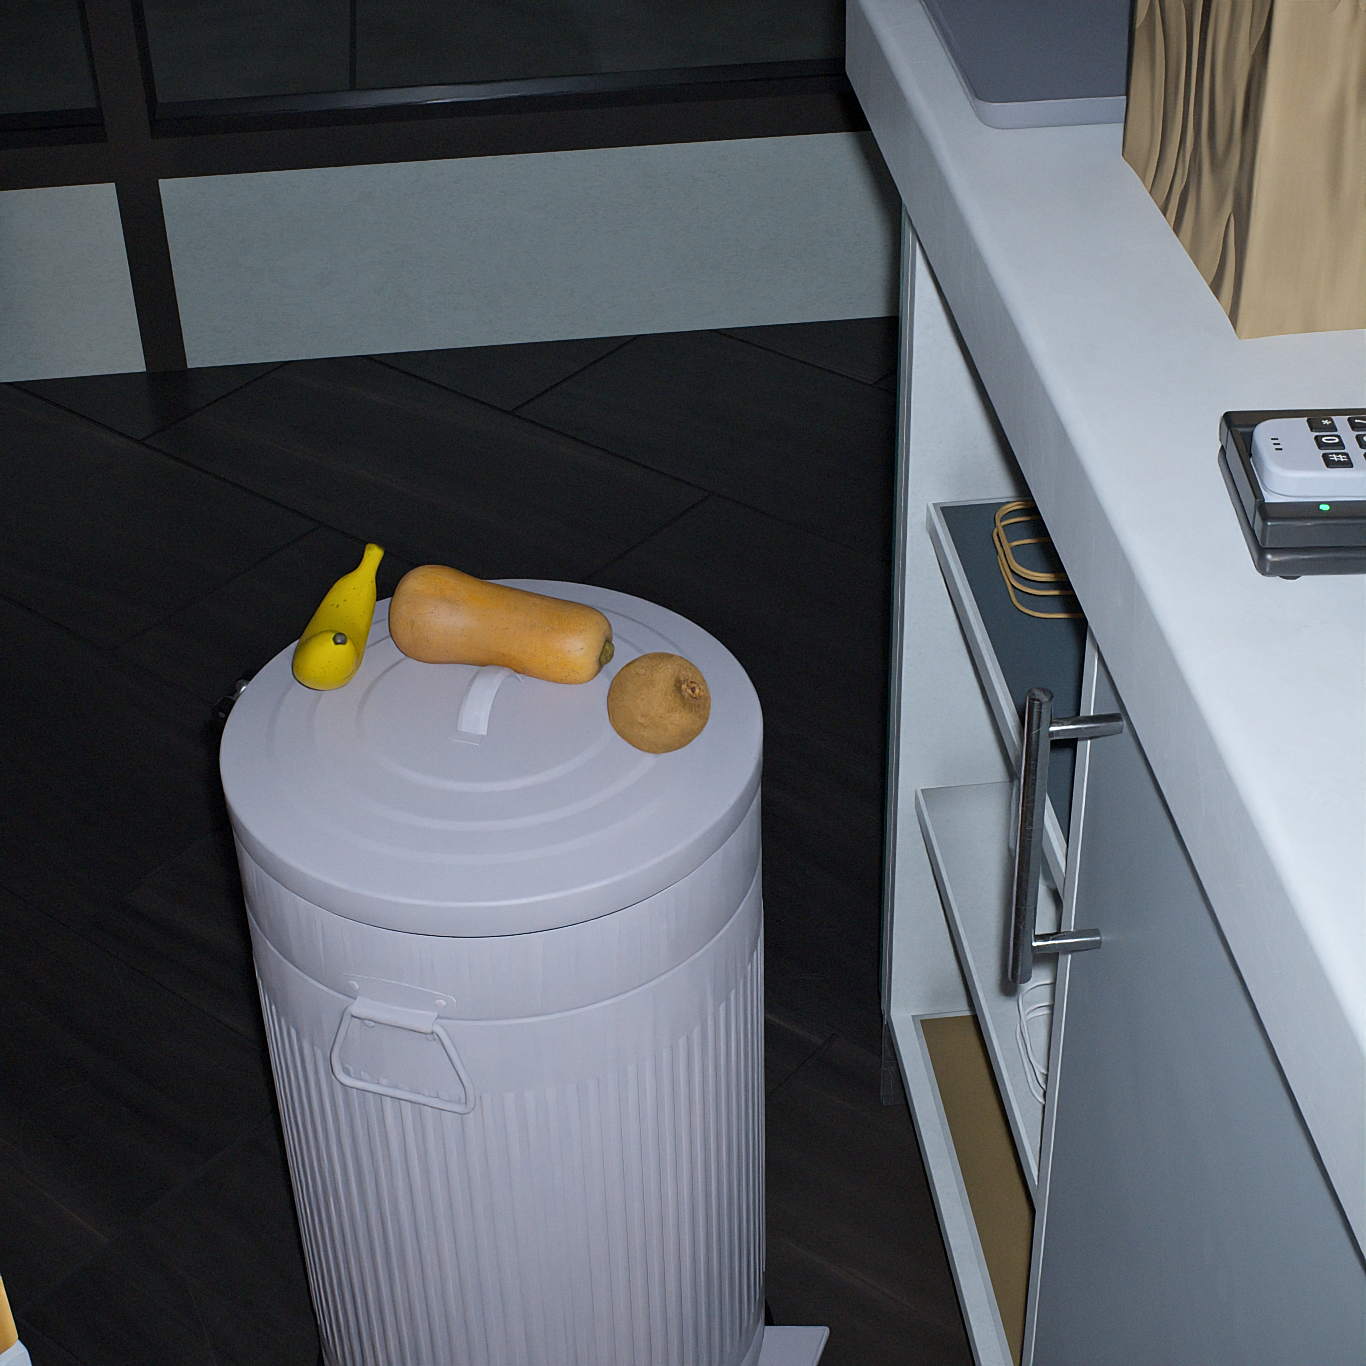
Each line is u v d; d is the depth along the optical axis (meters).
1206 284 1.163
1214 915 0.971
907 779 1.728
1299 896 0.806
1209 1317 1.026
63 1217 1.867
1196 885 0.993
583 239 2.942
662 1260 1.499
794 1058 1.989
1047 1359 1.372
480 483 2.741
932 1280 1.797
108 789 2.301
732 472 2.747
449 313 2.979
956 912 1.621
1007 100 1.341
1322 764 0.858
